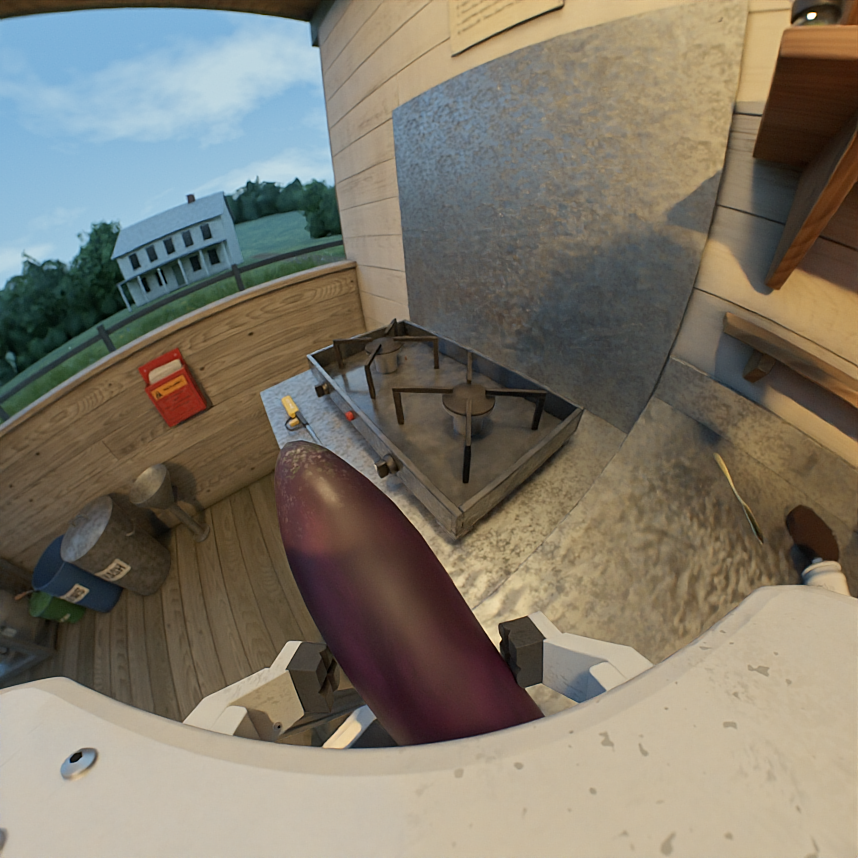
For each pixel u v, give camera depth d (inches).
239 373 44.12
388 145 25.35
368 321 54.53
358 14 13.58
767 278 7.55
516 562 14.10
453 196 23.12
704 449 12.92
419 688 1.97
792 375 8.45
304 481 3.14
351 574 2.66
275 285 39.97
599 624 7.46
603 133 10.49
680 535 9.33
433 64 14.46
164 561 37.92
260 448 54.49
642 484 11.80
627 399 19.62
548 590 8.80
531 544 14.83
